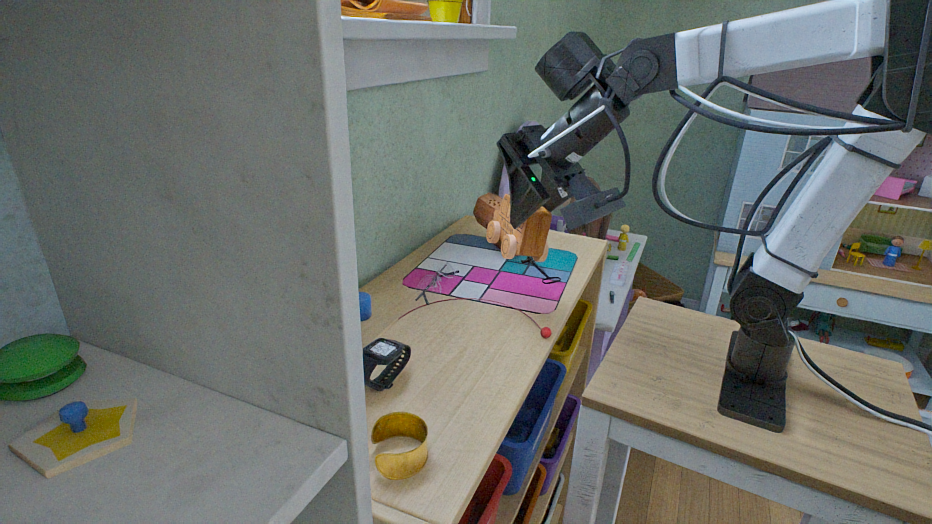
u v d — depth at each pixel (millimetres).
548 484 1134
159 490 309
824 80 1772
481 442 562
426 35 813
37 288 420
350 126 795
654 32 2178
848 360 718
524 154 679
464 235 1111
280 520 301
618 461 962
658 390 639
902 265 1955
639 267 2483
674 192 2384
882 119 480
